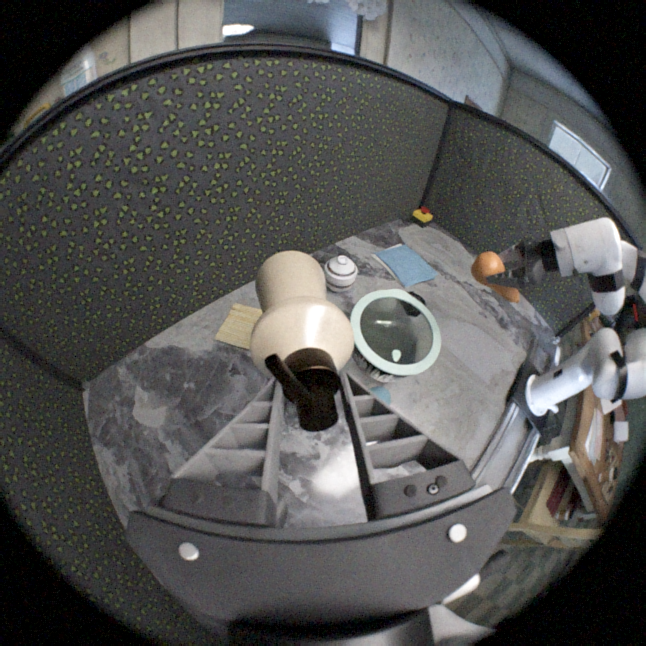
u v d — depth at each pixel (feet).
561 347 4.566
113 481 0.936
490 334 1.810
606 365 0.470
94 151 0.495
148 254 1.175
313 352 0.372
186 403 1.386
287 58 0.665
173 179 0.953
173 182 0.967
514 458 1.110
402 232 2.646
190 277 1.549
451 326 1.844
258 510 0.166
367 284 2.073
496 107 3.352
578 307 1.399
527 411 1.233
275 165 1.305
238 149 1.061
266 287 0.587
